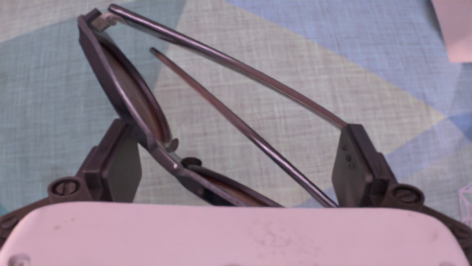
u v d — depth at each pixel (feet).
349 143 0.438
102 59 0.455
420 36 0.750
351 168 0.415
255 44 0.735
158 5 0.757
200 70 0.720
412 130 0.697
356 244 0.232
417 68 0.730
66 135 0.686
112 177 0.389
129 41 0.735
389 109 0.706
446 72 0.730
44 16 0.753
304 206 0.661
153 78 0.715
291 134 0.692
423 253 0.223
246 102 0.705
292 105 0.705
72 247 0.224
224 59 0.470
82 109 0.699
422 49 0.742
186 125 0.694
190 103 0.704
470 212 0.657
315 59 0.729
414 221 0.252
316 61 0.728
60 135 0.686
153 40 0.736
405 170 0.677
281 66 0.724
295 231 0.244
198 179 0.441
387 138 0.692
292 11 0.756
